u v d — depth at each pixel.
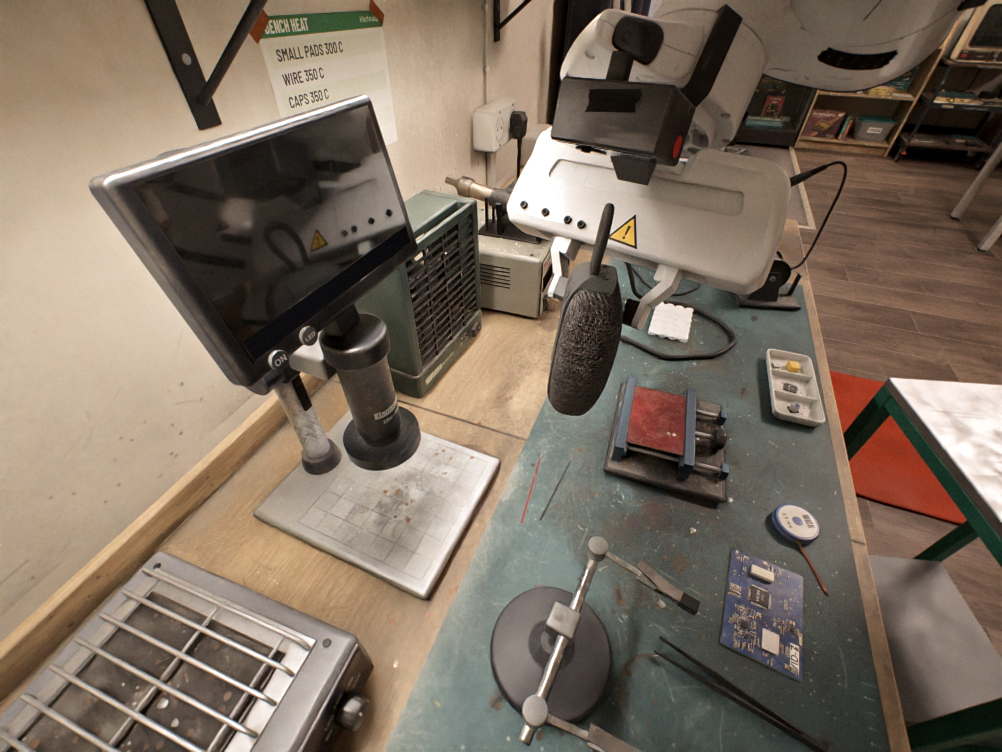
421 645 0.359
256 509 0.436
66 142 0.309
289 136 0.239
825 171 3.501
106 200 0.178
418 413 0.547
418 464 0.475
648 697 0.332
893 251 2.512
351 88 0.541
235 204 0.218
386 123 0.618
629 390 0.524
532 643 0.337
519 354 0.630
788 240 0.892
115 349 0.372
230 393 0.491
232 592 0.327
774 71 0.319
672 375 0.594
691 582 0.394
